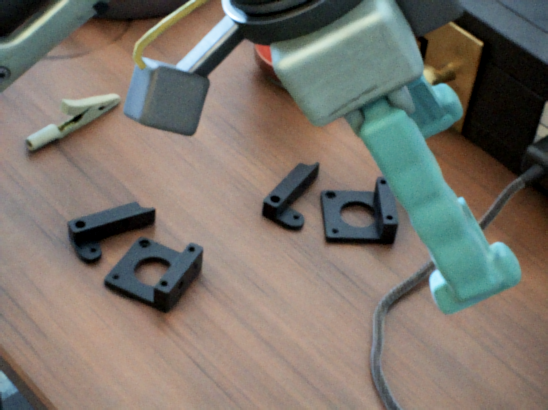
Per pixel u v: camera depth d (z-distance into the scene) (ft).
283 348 2.234
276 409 2.133
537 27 2.529
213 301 2.299
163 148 2.592
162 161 2.563
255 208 2.489
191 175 2.541
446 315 2.330
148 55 2.817
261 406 2.135
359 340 2.265
